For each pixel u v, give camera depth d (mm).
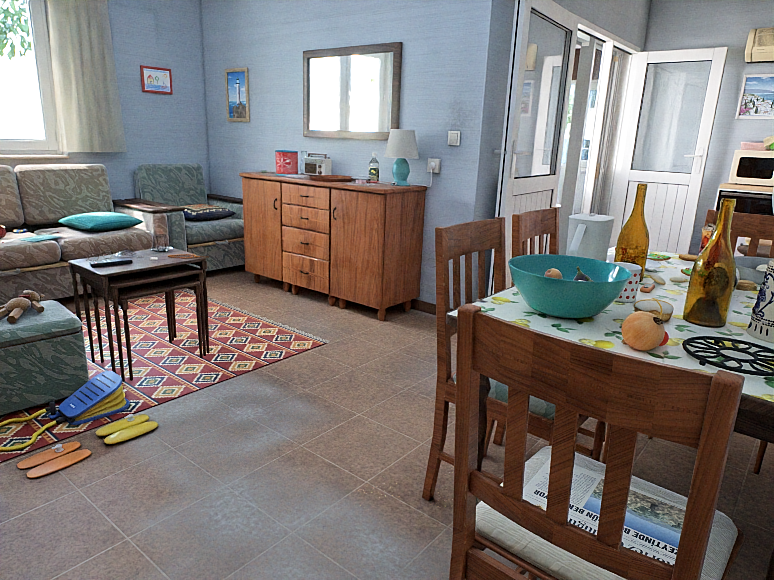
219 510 1699
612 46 4538
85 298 2616
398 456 2023
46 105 3941
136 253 2765
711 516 655
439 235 1555
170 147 4670
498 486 882
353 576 1465
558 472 776
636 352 1079
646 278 1687
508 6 3147
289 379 2620
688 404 637
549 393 745
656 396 654
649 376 651
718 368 1016
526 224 1980
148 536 1580
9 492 1745
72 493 1751
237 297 3877
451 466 1973
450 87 3263
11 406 2170
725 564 928
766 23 4558
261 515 1684
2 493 1739
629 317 1084
